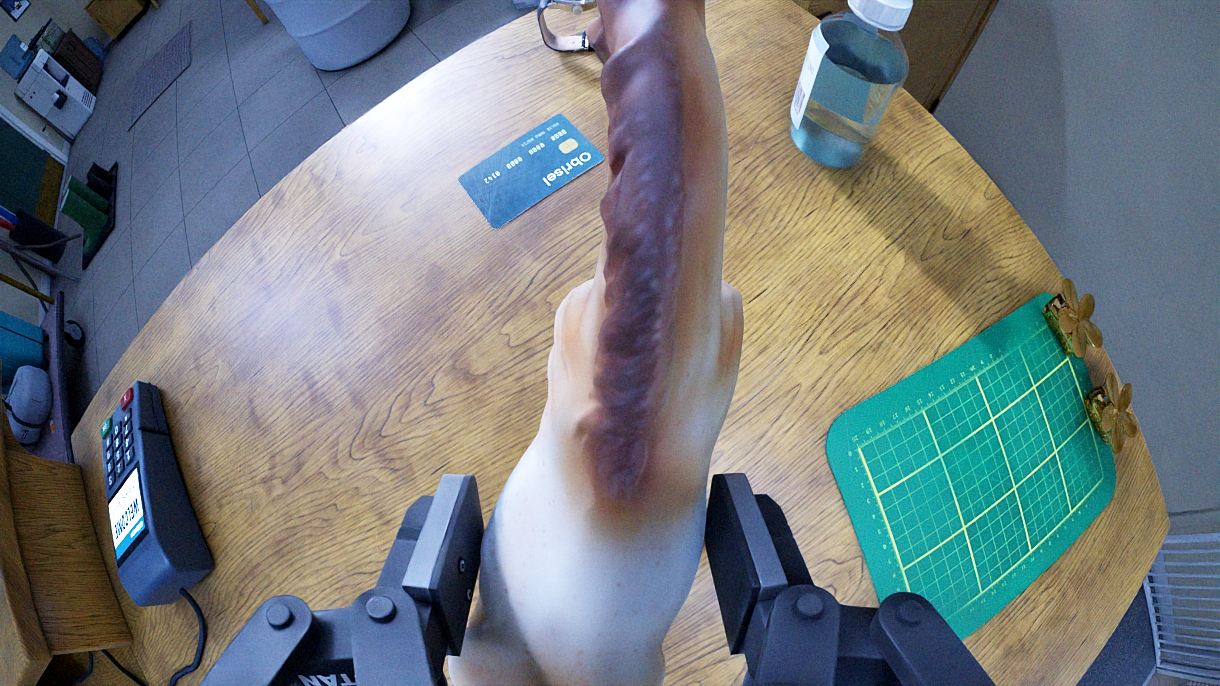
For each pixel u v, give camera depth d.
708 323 0.082
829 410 0.269
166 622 0.272
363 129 0.356
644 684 0.093
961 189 0.292
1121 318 0.800
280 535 0.283
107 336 1.497
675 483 0.093
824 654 0.063
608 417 0.082
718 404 0.094
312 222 0.339
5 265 1.289
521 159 0.328
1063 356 0.252
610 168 0.070
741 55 0.336
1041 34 0.609
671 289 0.069
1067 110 0.676
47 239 1.596
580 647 0.090
